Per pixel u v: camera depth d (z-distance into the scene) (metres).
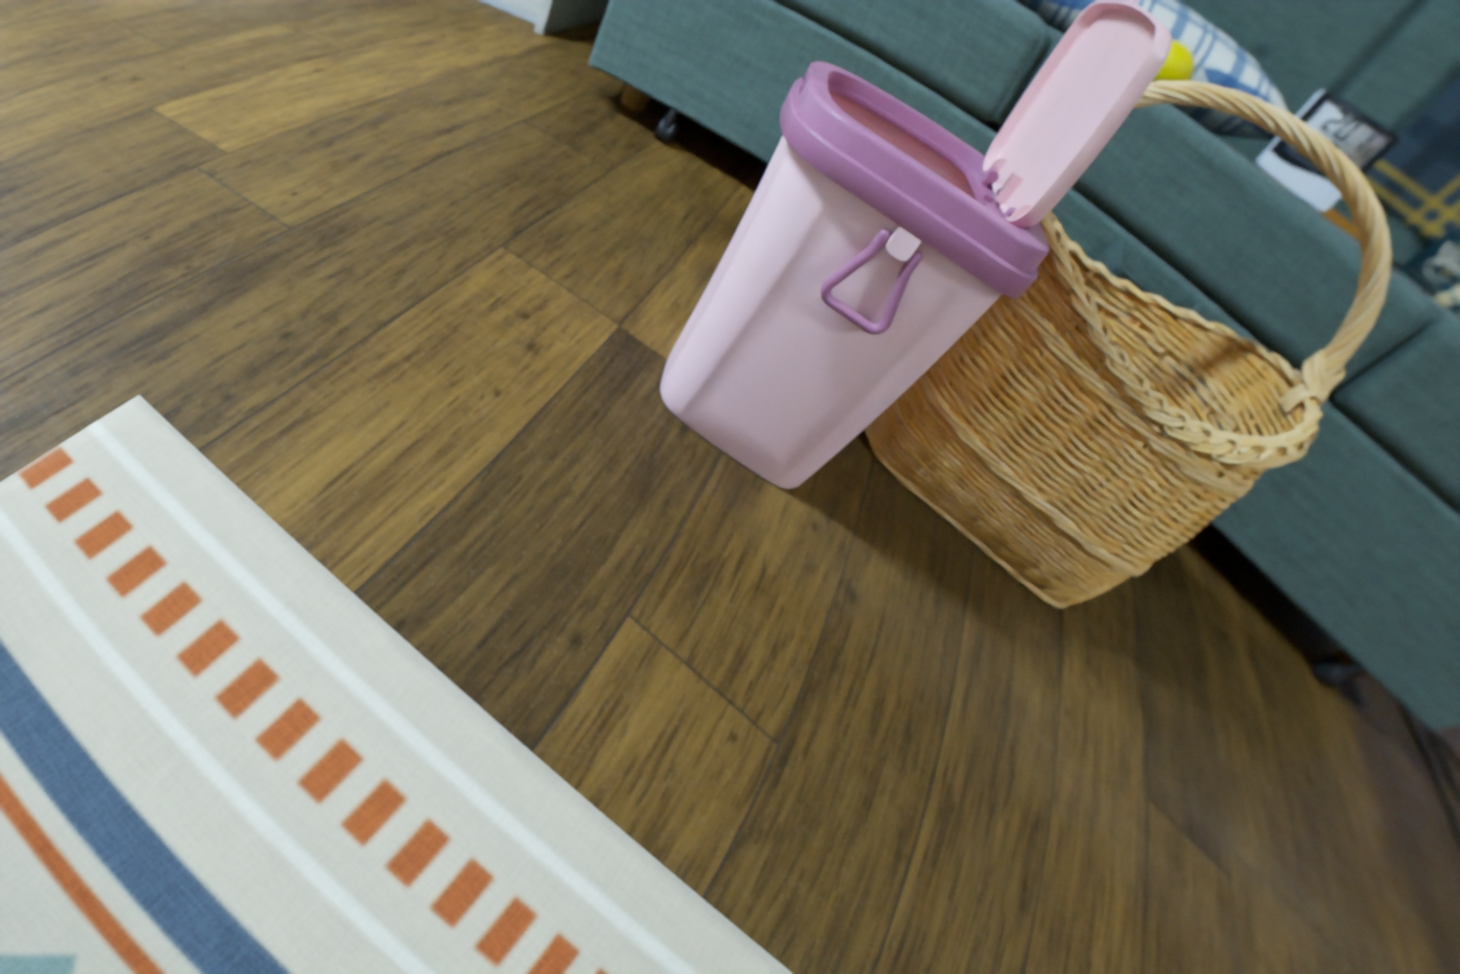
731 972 0.273
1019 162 0.322
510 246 0.708
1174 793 0.292
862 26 0.624
